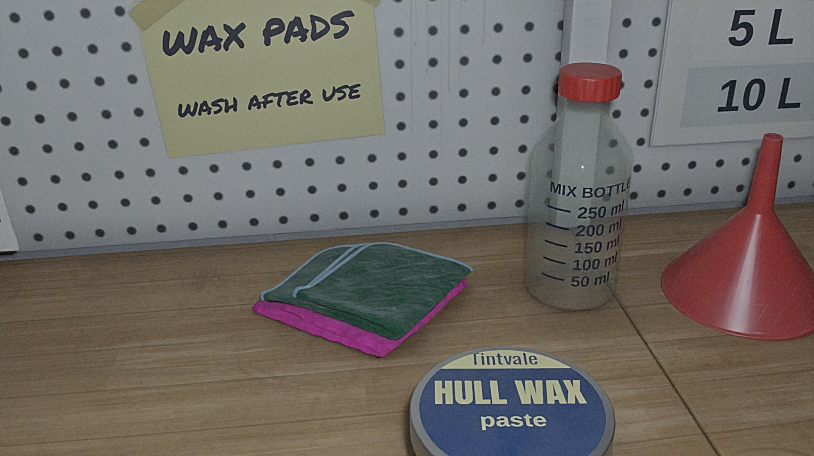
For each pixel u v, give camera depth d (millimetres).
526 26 557
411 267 532
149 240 604
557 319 501
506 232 612
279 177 591
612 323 496
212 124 563
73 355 475
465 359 373
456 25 550
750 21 571
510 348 381
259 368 461
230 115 562
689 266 516
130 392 442
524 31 558
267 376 454
